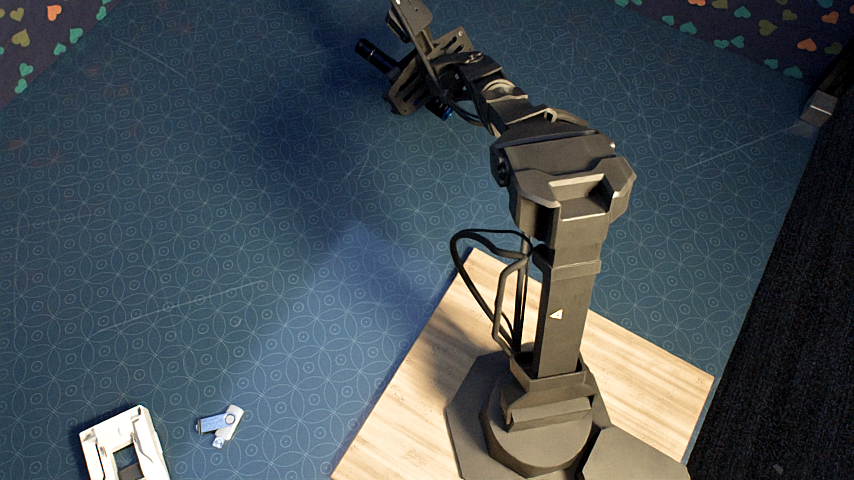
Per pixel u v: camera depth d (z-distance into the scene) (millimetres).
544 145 552
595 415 843
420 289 945
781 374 1777
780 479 1658
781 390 1758
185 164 1033
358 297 938
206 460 837
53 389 874
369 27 1164
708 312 935
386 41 1150
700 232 992
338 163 1038
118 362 892
